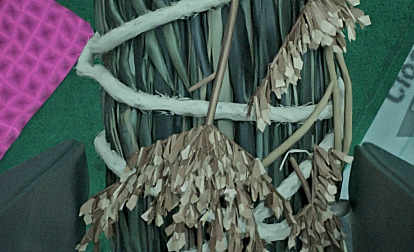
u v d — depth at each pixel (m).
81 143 0.154
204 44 0.142
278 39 0.144
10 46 0.421
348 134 0.151
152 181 0.144
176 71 0.144
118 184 0.147
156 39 0.143
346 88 0.150
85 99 0.434
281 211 0.142
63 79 0.434
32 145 0.433
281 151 0.144
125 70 0.147
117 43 0.147
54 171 0.131
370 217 0.140
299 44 0.140
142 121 0.146
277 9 0.144
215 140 0.139
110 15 0.148
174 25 0.143
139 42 0.146
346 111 0.150
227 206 0.140
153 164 0.143
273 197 0.141
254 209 0.145
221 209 0.141
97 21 0.159
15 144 0.433
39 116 0.433
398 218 0.122
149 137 0.146
